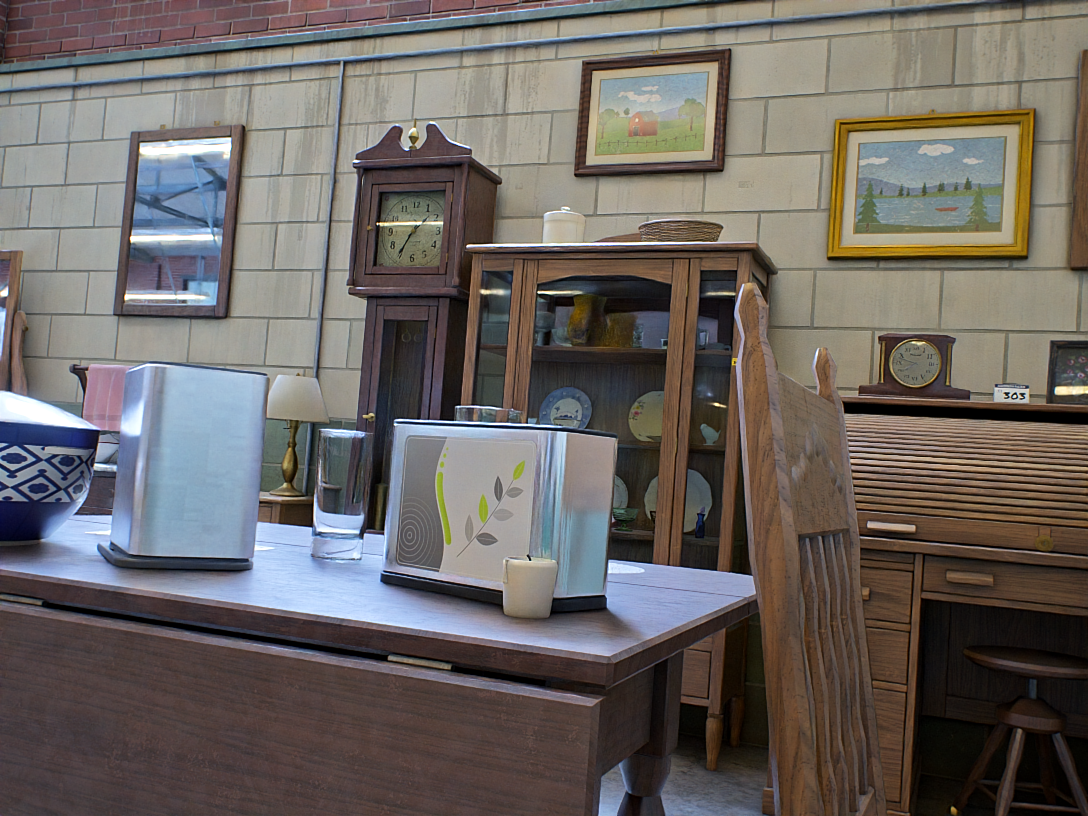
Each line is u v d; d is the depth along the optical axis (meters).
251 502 1.030
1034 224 3.343
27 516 1.072
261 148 4.499
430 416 3.807
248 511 1.028
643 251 3.393
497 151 4.076
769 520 0.739
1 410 1.058
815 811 0.720
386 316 3.908
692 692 3.222
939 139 3.459
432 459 0.979
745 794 2.969
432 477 0.977
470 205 3.821
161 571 0.971
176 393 0.994
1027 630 3.192
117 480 1.102
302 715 0.746
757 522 0.744
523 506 0.904
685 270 3.335
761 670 3.551
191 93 4.667
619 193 3.875
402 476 1.003
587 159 3.922
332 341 4.290
